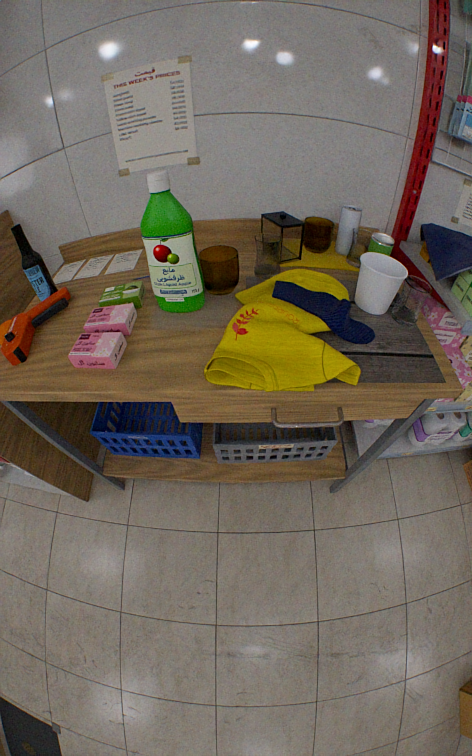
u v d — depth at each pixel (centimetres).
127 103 35.4
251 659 71.0
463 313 44.6
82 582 86.5
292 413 48.5
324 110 38.5
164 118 40.5
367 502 107.0
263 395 40.4
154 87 32.9
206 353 43.9
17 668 51.5
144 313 50.7
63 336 48.3
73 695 50.9
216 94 36.3
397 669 60.1
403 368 41.3
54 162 44.3
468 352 69.2
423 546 92.1
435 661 57.7
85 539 98.2
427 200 53.8
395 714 44.7
